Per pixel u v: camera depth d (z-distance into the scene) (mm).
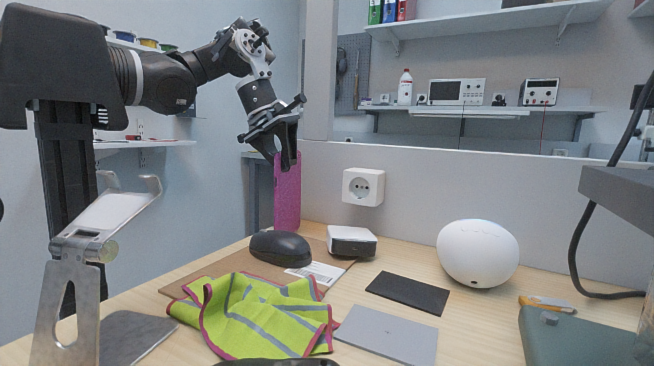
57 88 417
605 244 404
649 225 122
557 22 1681
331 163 584
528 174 434
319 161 596
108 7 1268
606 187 167
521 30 1813
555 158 417
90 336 213
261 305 276
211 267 399
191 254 1803
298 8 2479
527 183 436
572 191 413
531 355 240
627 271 397
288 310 282
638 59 1594
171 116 1583
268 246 416
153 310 311
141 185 1483
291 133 473
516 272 431
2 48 376
